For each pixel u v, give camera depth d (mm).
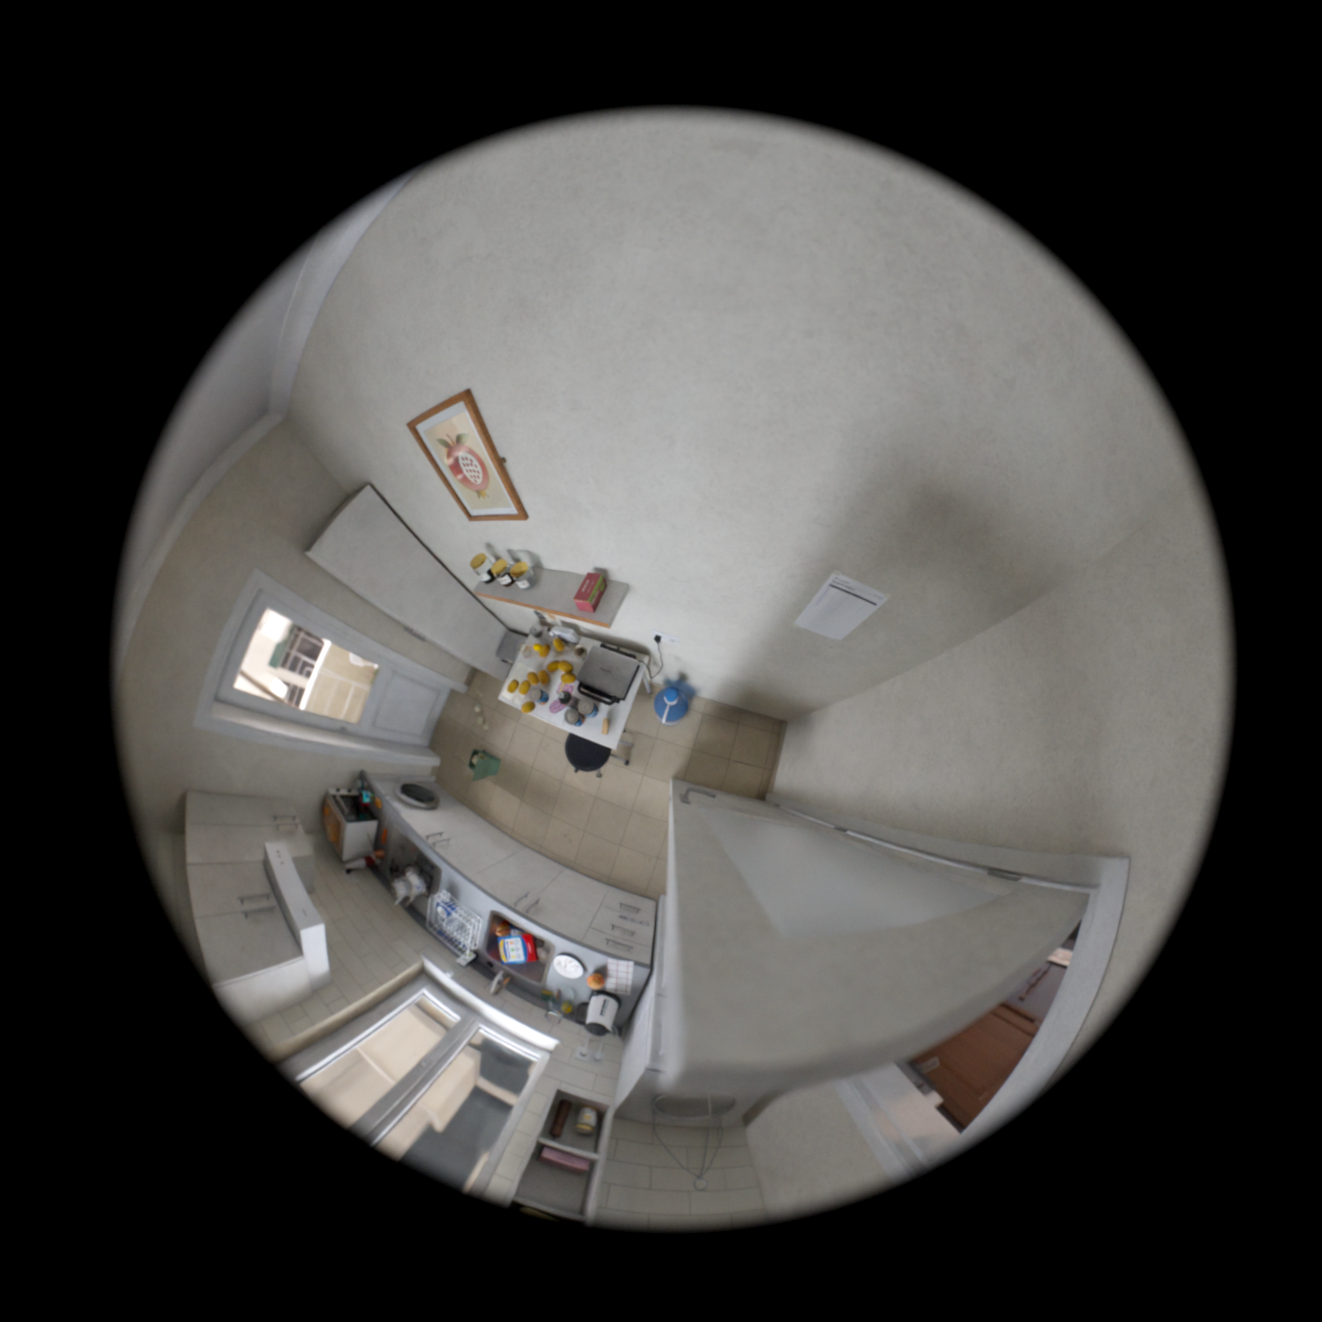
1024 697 259
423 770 1641
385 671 1313
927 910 161
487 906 776
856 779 919
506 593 917
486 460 457
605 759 1518
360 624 906
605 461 459
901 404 162
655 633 1237
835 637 803
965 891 175
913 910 173
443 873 810
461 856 1008
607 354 223
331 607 663
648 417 343
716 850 414
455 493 576
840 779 1039
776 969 104
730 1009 67
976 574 319
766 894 1518
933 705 605
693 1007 68
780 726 2074
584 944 769
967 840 300
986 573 298
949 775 452
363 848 664
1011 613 313
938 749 530
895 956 88
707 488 476
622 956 776
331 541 410
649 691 2098
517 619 1718
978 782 342
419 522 768
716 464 413
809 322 115
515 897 931
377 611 1021
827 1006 57
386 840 808
